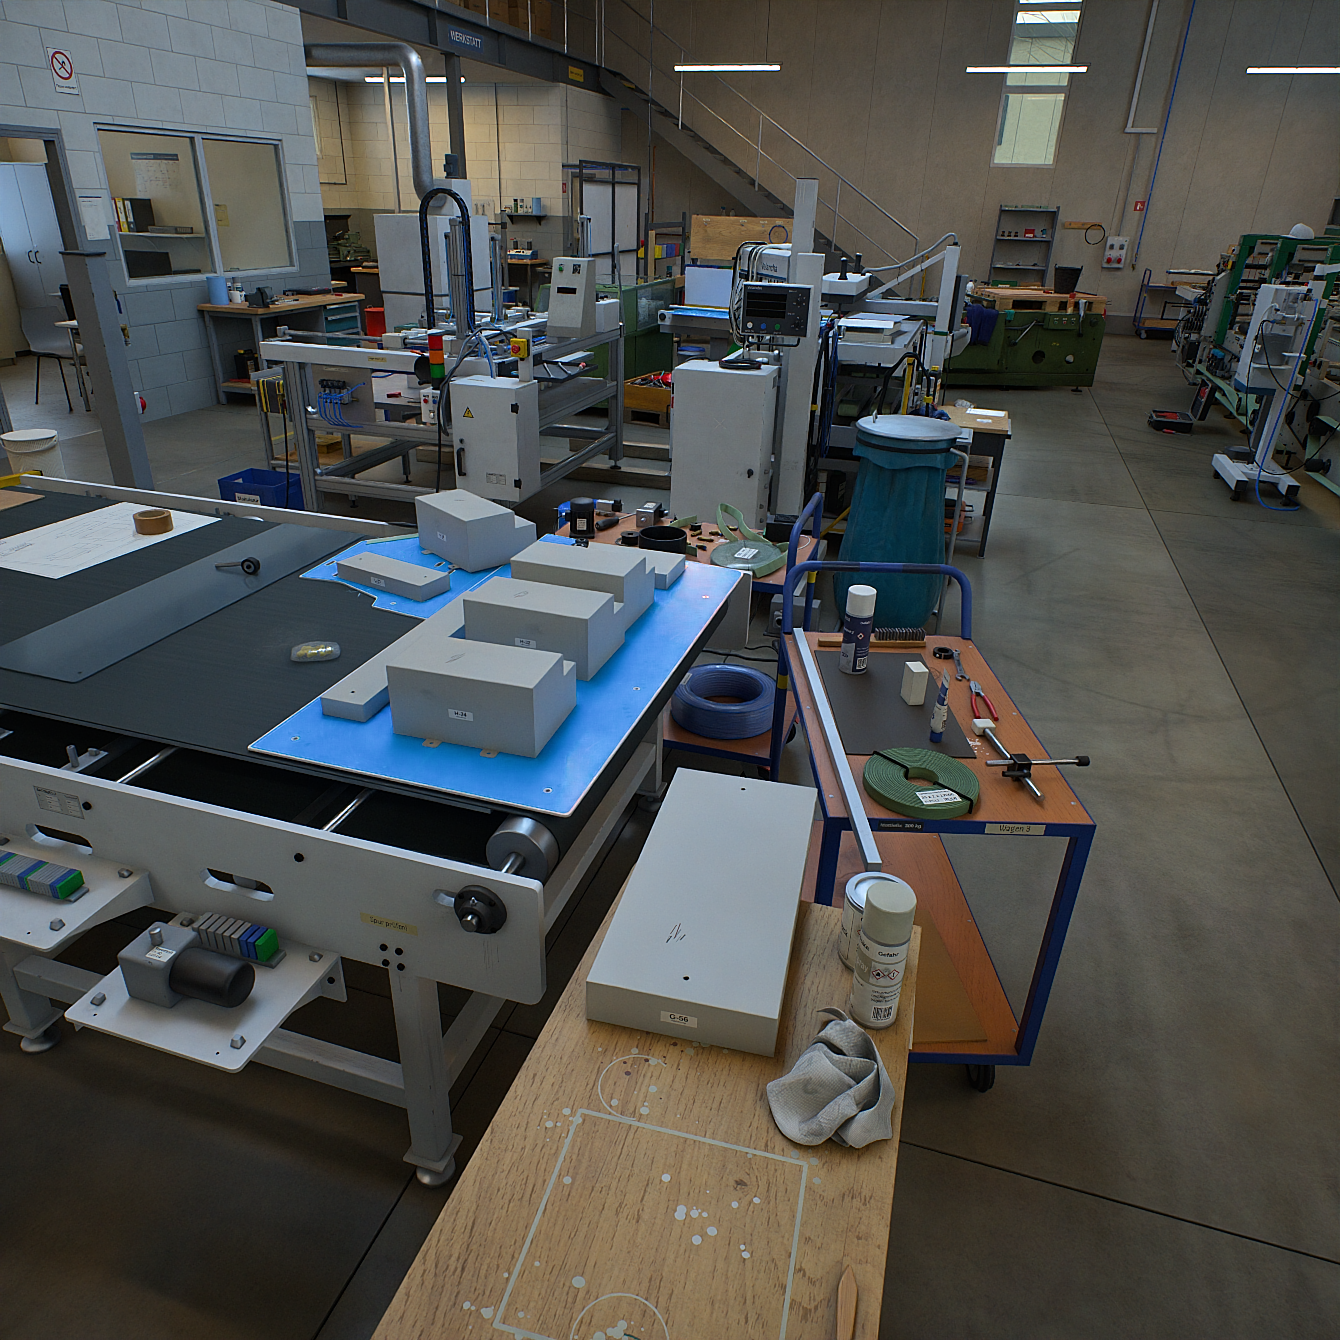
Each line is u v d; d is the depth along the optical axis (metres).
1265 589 5.192
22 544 2.805
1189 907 2.795
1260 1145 2.087
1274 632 4.660
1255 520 6.362
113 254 7.475
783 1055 1.271
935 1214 1.923
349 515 5.903
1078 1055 2.294
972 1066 2.167
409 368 4.873
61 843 1.828
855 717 2.104
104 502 3.195
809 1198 1.090
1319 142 14.006
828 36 15.282
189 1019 1.552
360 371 4.987
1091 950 2.621
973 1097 2.178
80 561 2.694
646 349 9.199
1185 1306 1.775
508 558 2.746
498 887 1.507
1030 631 4.586
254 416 8.339
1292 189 14.328
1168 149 14.576
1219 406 10.099
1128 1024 2.386
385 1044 2.265
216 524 3.022
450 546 2.726
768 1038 1.254
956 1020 2.113
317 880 1.630
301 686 2.062
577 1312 0.972
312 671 2.127
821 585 5.056
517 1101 1.195
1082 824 1.770
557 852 1.666
